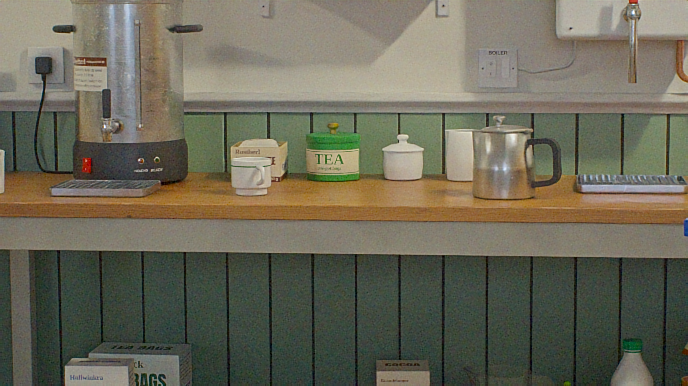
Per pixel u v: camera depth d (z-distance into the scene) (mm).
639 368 3386
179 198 3397
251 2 3835
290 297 3897
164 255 3919
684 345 3807
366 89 3828
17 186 3615
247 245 3350
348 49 3823
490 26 3780
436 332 3867
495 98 3770
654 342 3813
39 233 3395
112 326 3953
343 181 3675
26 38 3904
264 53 3845
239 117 3862
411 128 3820
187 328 3934
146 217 3325
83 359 3563
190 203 3317
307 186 3588
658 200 3326
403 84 3817
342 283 3879
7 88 3923
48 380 3986
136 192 3409
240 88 3861
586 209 3225
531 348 3848
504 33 3779
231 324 3920
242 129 3865
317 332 3899
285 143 3756
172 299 3929
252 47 3847
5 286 3972
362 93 3806
